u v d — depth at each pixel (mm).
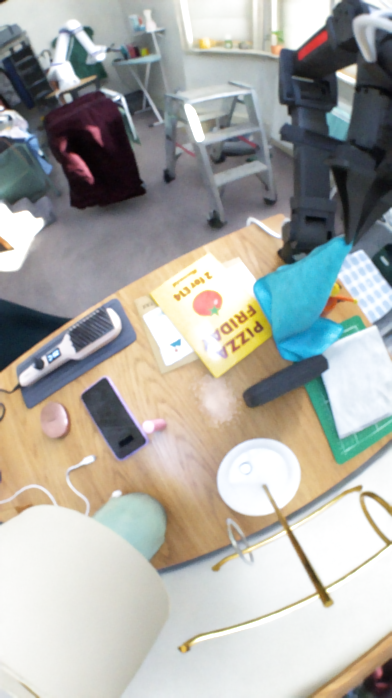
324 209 308
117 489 387
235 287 451
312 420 388
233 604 205
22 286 1438
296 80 190
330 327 409
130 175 1218
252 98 771
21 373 453
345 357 395
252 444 374
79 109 782
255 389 315
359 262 713
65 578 97
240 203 1422
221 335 431
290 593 184
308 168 281
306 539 284
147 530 271
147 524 283
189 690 61
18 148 1044
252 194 1437
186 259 482
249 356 425
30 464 408
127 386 431
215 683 69
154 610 121
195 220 1411
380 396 373
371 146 106
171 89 1514
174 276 467
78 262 1422
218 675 81
